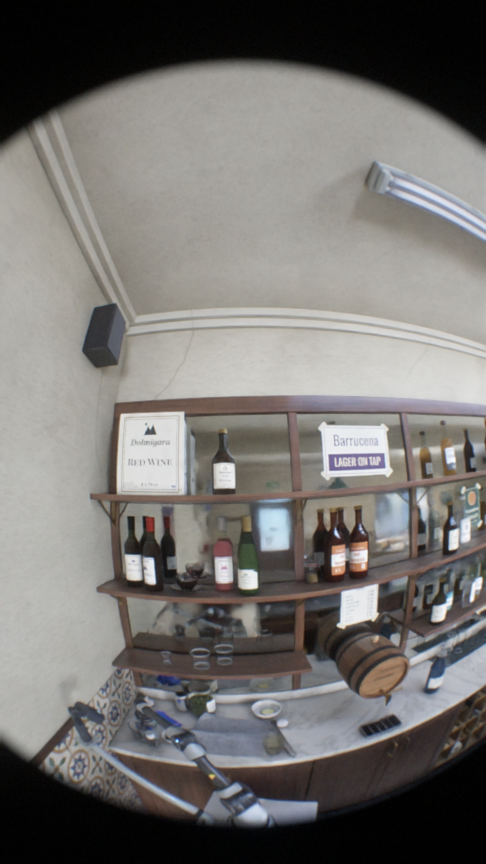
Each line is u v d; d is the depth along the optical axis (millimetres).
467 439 1312
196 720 780
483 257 703
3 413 501
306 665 883
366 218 742
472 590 949
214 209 757
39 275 546
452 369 1428
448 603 978
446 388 1391
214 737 645
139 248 906
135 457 1083
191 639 1062
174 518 1194
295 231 872
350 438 1290
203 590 1029
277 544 1179
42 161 286
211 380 1350
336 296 1273
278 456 1265
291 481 1242
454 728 469
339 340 1424
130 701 826
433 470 1265
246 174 595
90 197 569
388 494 1235
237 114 335
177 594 955
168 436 1112
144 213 725
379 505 1223
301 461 1262
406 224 712
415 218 662
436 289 1060
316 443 1282
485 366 1462
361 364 1395
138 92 201
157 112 291
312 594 932
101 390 1131
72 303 787
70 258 688
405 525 1200
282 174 590
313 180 602
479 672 600
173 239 891
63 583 691
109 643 875
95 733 445
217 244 947
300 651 1030
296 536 1175
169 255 980
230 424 1293
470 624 1034
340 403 1308
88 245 741
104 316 951
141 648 1034
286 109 307
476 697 513
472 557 1148
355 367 1389
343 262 1024
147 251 933
